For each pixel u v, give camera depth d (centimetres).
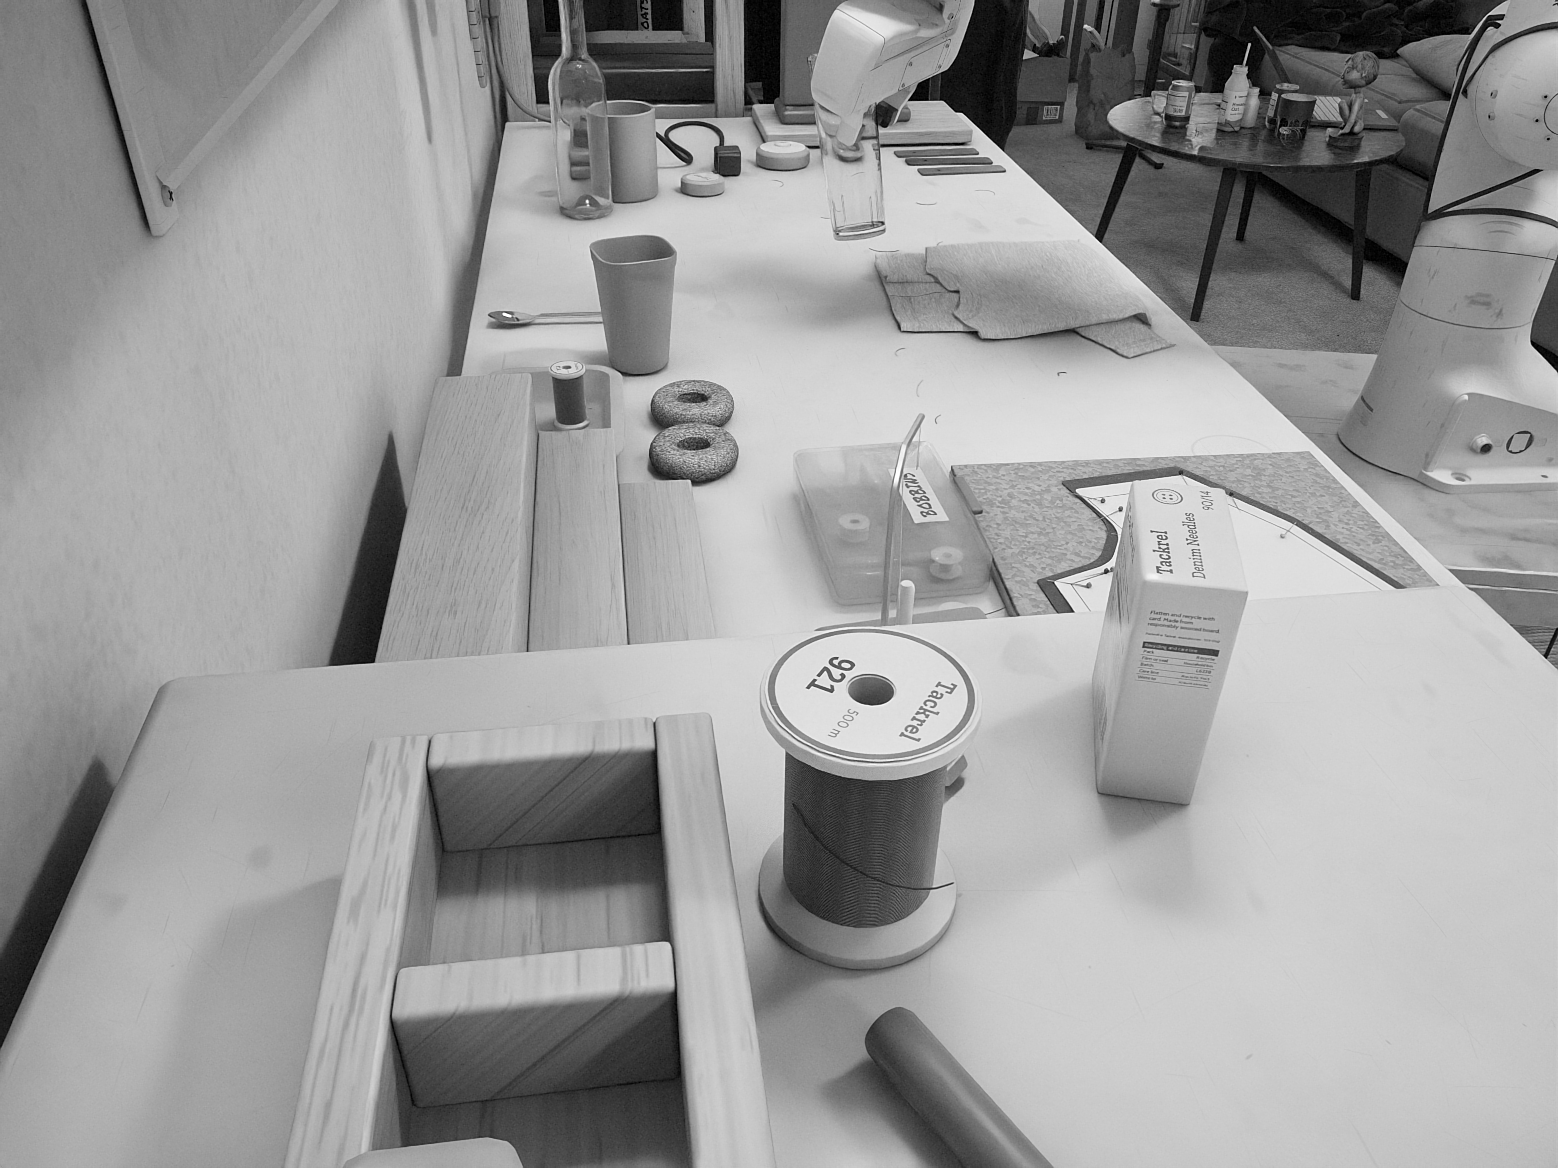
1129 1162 21.7
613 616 63.8
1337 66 360.7
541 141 162.1
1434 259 105.4
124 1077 22.9
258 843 27.8
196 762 30.0
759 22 288.8
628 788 26.1
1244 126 312.9
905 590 61.7
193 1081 22.8
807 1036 23.8
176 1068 23.0
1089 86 445.6
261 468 50.0
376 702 31.9
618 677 32.9
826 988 24.7
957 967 25.2
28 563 30.0
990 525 80.7
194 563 41.5
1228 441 93.6
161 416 39.4
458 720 31.4
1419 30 380.2
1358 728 31.6
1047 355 106.5
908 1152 21.8
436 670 33.0
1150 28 513.3
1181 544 27.1
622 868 26.2
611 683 32.7
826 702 23.3
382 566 73.2
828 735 22.5
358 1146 18.2
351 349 68.7
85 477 33.5
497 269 122.3
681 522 79.7
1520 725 31.7
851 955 24.9
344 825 28.3
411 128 96.3
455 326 115.0
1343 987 24.9
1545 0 90.5
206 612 42.3
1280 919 26.3
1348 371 131.6
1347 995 24.7
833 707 23.2
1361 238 316.1
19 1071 23.0
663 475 87.6
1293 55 379.5
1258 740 31.1
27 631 29.7
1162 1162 21.8
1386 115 320.7
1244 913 26.5
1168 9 411.5
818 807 23.6
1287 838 28.3
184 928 25.8
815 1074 23.1
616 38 210.2
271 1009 24.1
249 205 50.8
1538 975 25.2
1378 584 75.1
